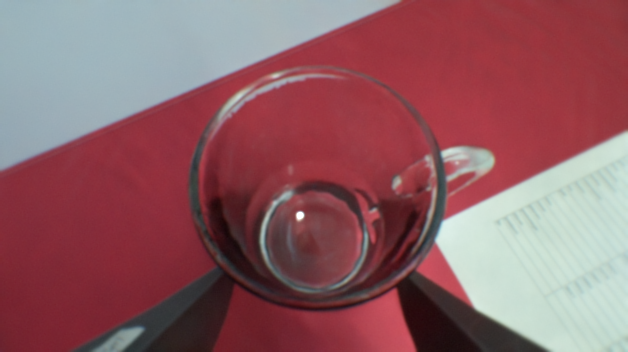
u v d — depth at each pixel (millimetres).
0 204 252
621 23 314
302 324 216
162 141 272
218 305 102
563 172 255
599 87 286
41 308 223
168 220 245
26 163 266
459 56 301
